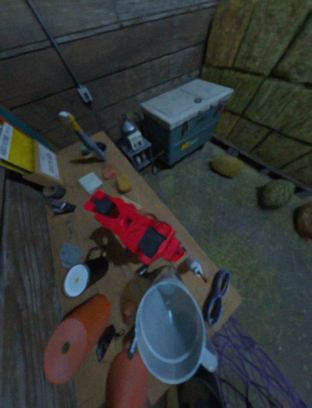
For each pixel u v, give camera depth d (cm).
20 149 43.6
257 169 144.6
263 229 109.6
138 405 20.9
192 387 14.9
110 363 25.5
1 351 20.1
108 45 76.9
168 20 84.8
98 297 30.2
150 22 80.3
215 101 97.3
